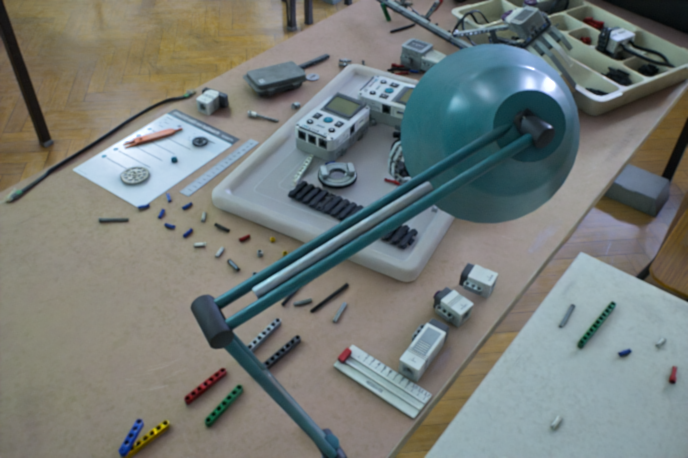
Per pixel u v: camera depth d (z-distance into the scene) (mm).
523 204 536
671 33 1356
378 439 678
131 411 697
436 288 832
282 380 728
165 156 1022
